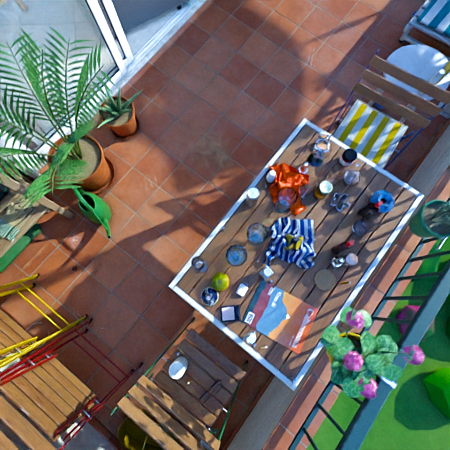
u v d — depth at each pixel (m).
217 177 2.426
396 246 1.668
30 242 2.298
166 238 2.309
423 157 2.407
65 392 1.679
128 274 2.247
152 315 2.180
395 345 1.118
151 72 2.644
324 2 2.817
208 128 2.526
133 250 2.287
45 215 2.347
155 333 2.152
